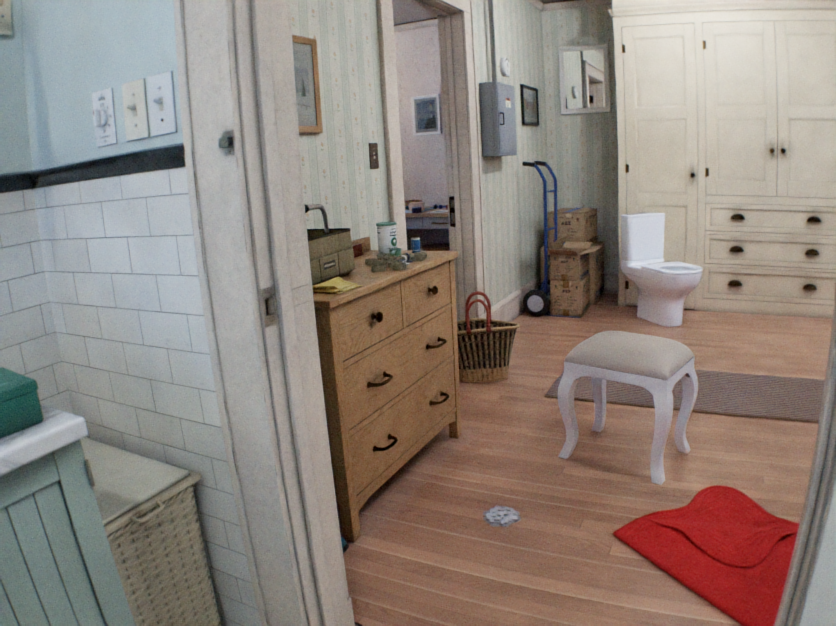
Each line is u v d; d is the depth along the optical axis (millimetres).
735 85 3929
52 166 1256
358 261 2382
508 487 2224
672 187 4315
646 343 2203
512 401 3018
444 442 2625
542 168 5033
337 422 1839
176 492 1178
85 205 1234
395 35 5494
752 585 1518
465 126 3607
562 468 2331
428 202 5774
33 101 1270
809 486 778
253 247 1055
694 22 3930
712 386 2985
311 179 2321
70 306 1348
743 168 4050
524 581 1695
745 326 3967
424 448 2581
